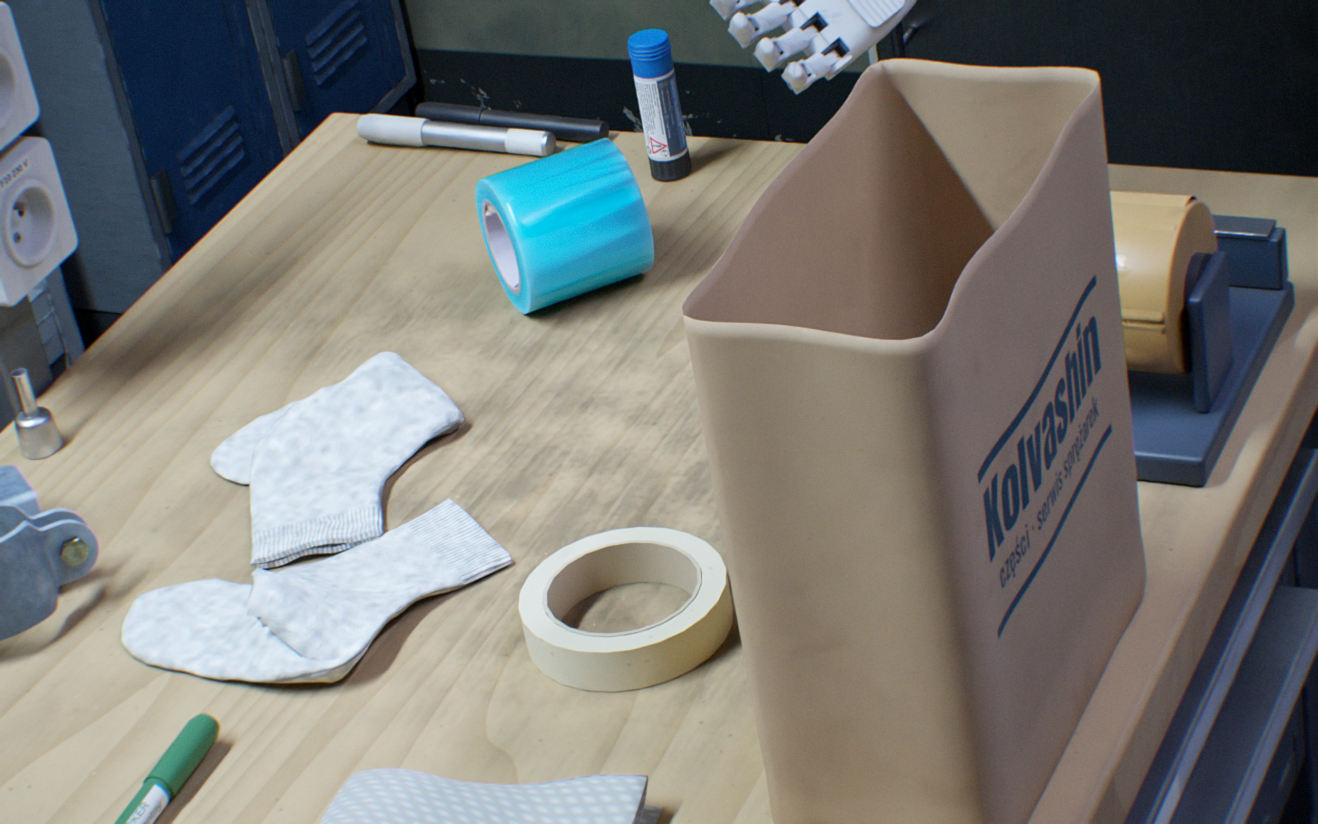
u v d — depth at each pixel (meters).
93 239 3.571
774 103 3.837
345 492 1.661
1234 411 1.593
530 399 1.734
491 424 1.718
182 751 1.478
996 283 1.249
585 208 1.776
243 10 3.647
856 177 1.381
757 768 1.426
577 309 1.812
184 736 1.485
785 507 1.257
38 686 1.573
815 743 1.322
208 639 1.573
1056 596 1.355
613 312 1.802
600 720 1.475
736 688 1.479
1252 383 1.620
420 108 2.035
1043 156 1.383
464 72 4.014
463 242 1.905
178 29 3.531
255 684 1.545
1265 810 1.851
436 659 1.538
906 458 1.213
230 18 3.624
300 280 1.896
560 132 1.991
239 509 1.685
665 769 1.436
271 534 1.645
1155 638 1.461
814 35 1.850
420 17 3.994
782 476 1.249
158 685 1.557
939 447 1.210
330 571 1.602
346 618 1.543
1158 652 1.451
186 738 1.484
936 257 1.439
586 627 1.541
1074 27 2.913
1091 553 1.400
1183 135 2.928
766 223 1.307
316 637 1.528
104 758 1.512
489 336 1.802
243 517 1.678
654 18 3.842
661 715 1.471
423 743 1.482
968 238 1.423
